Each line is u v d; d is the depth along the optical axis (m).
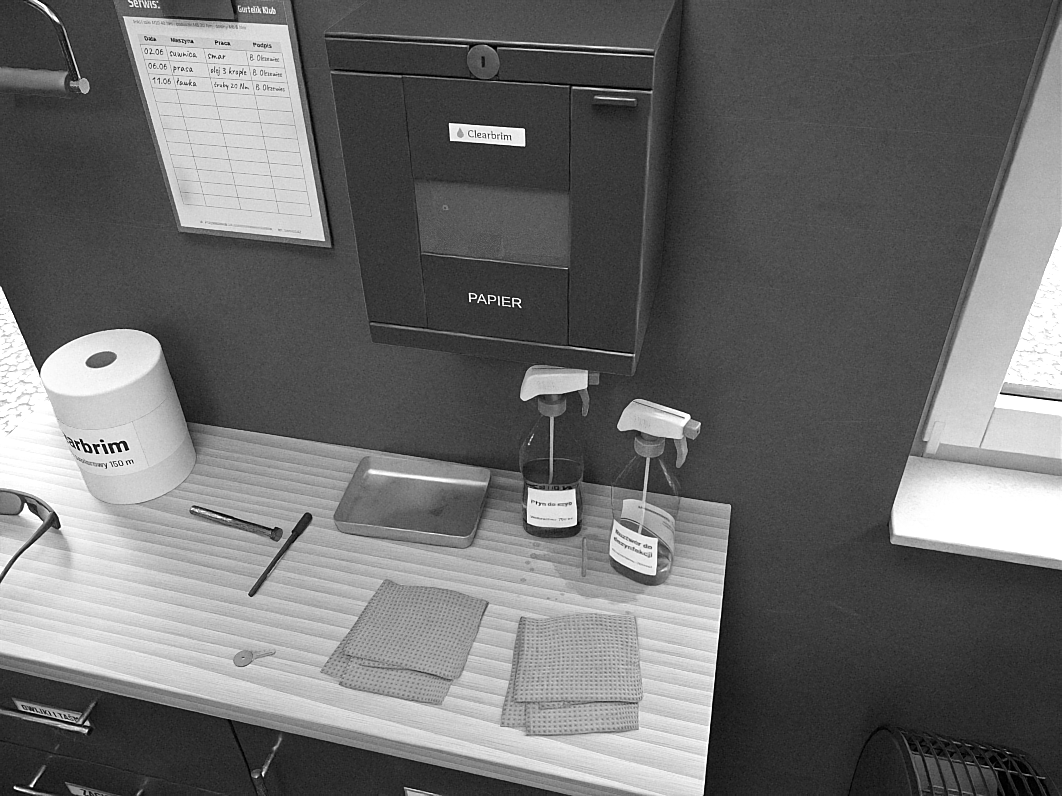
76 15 1.089
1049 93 1.015
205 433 1.454
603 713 1.037
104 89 1.141
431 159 0.837
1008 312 1.182
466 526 1.279
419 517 1.294
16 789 1.304
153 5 1.046
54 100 1.169
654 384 1.214
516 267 0.885
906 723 1.509
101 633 1.144
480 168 0.831
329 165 1.130
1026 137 1.049
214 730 1.140
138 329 1.383
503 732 1.025
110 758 1.264
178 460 1.341
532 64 0.761
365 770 1.108
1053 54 0.991
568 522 1.232
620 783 0.974
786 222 1.032
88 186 1.240
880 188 0.983
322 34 1.029
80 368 1.248
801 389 1.163
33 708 1.222
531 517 1.233
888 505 1.242
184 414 1.475
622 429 1.075
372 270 0.929
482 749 1.009
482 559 1.231
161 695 1.090
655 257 0.994
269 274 1.257
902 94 0.921
